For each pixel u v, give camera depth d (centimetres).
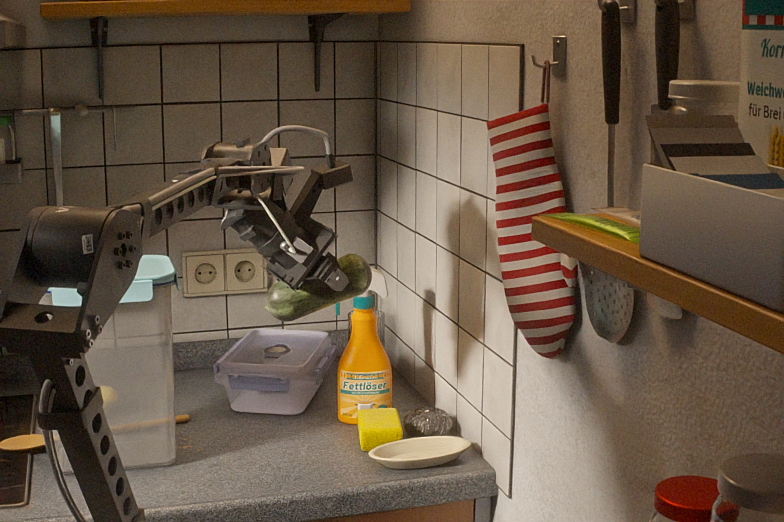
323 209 188.9
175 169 179.4
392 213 182.2
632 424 106.0
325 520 138.5
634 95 101.4
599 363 112.4
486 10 136.4
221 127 180.4
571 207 116.6
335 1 155.0
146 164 177.8
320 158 186.7
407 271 176.0
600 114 108.5
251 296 188.4
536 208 118.2
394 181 179.8
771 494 68.9
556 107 118.5
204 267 184.4
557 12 116.3
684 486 84.1
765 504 69.1
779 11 65.7
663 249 61.0
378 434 148.3
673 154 62.0
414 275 172.4
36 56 168.3
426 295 167.1
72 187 174.7
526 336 121.1
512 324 133.8
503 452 139.5
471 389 149.8
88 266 83.3
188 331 186.3
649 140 99.3
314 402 169.1
